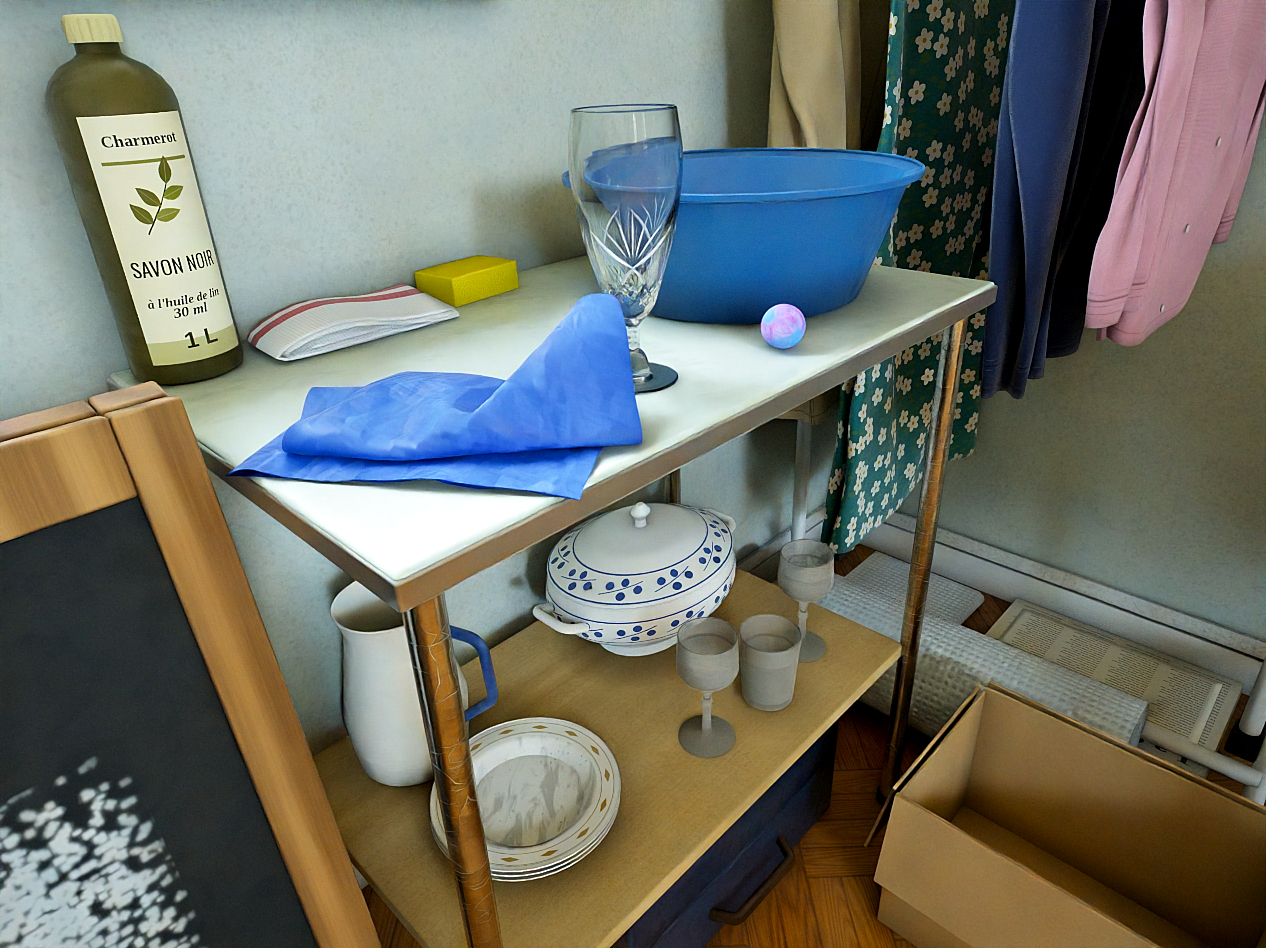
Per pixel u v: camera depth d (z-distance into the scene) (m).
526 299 0.842
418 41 0.803
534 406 0.498
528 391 0.500
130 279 0.606
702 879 0.920
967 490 1.551
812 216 0.665
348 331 0.720
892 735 1.100
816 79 0.978
